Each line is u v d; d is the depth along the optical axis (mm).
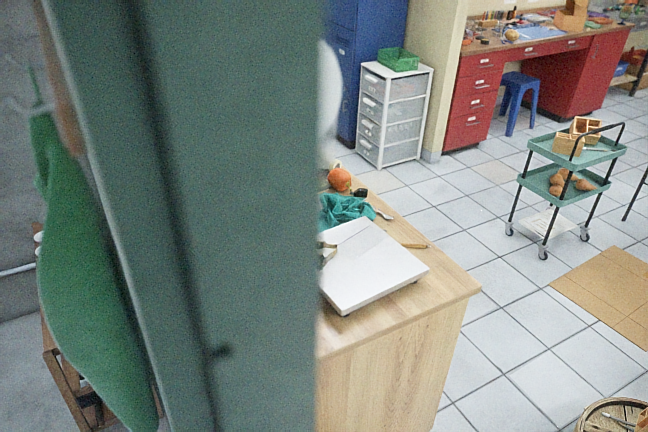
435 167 3639
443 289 1326
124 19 245
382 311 1252
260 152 314
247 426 478
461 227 3005
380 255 1357
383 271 1301
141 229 315
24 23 1710
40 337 2209
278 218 352
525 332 2306
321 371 1199
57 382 1542
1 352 2134
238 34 266
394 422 1590
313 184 352
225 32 262
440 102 3385
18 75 1784
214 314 372
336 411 1349
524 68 4546
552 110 4401
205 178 304
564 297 2511
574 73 4115
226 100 283
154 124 282
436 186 3409
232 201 324
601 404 1832
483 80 3500
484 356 2182
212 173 304
